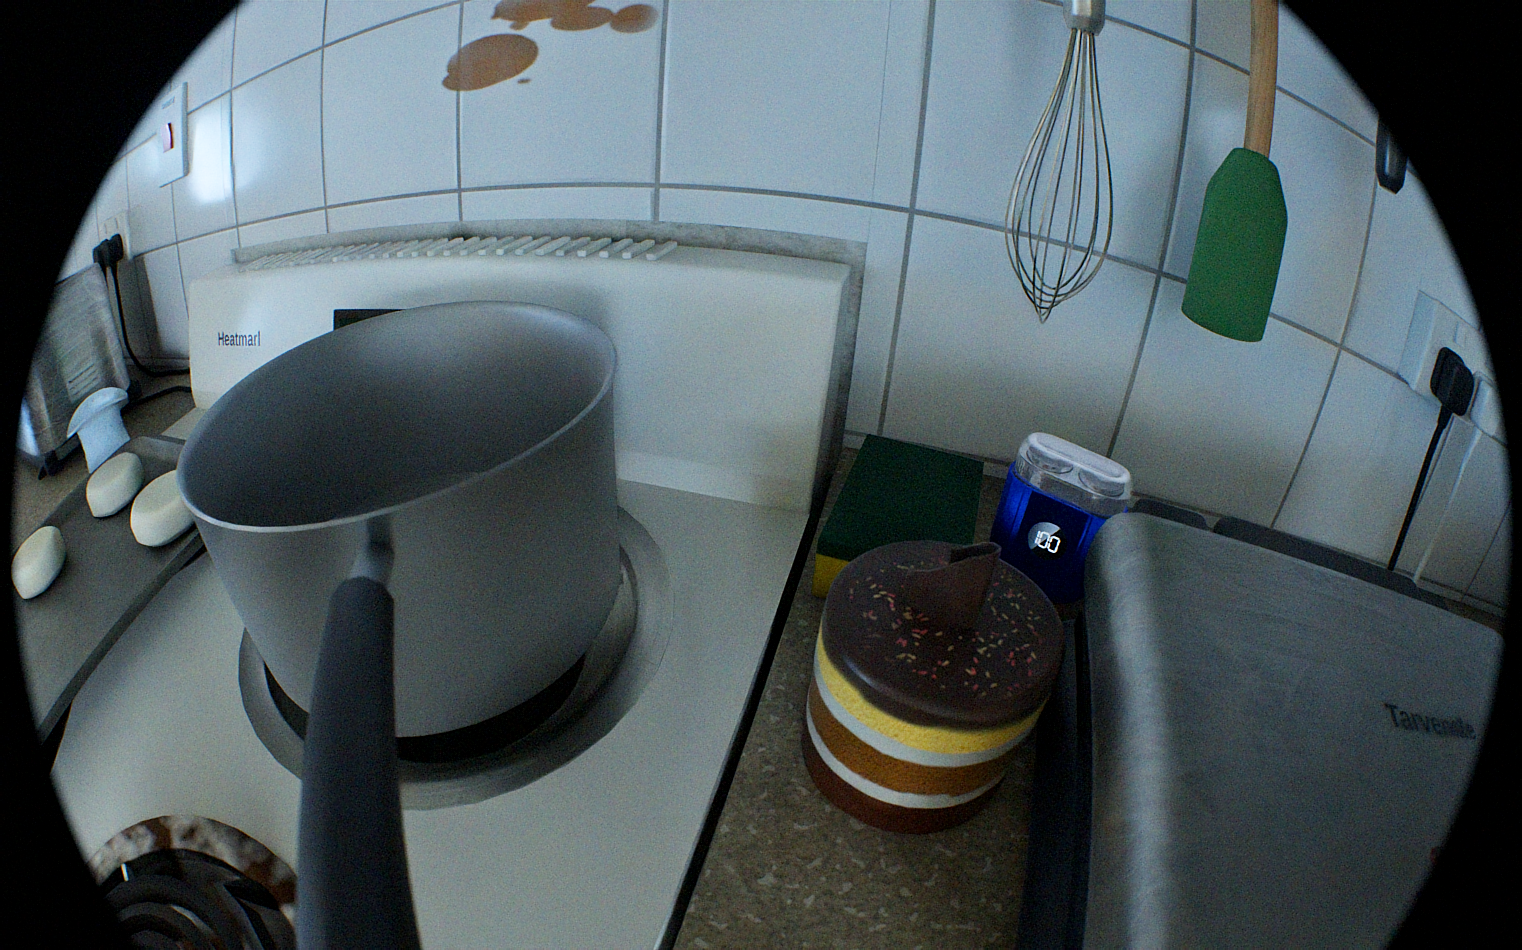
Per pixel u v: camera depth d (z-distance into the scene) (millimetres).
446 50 335
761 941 201
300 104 368
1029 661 208
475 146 380
